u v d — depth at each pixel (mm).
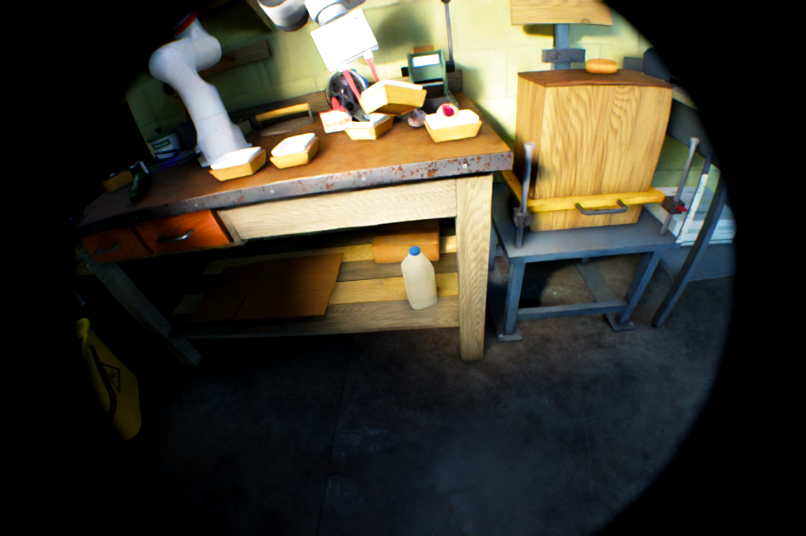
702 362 965
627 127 753
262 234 804
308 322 1142
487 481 840
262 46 1078
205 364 1344
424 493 841
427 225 1372
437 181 685
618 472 776
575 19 848
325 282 1271
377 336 1340
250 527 797
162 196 743
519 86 907
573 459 840
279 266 1417
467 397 1063
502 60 1116
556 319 1263
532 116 836
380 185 697
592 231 961
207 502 859
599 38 1017
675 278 986
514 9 857
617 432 870
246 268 1462
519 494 796
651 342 1090
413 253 976
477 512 779
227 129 868
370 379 1178
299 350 1341
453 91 1179
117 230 785
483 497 807
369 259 1401
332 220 767
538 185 891
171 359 1394
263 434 1050
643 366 1022
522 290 1425
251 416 1112
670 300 1020
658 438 816
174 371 1331
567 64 950
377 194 713
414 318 1080
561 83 696
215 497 875
